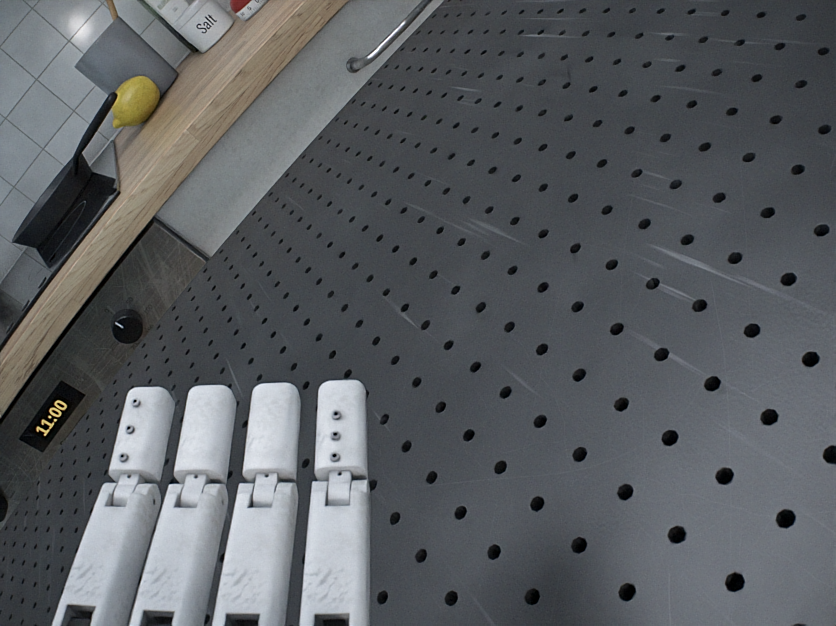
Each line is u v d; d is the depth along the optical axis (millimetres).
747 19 313
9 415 725
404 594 245
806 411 185
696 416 211
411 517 267
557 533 219
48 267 786
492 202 366
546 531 223
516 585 217
